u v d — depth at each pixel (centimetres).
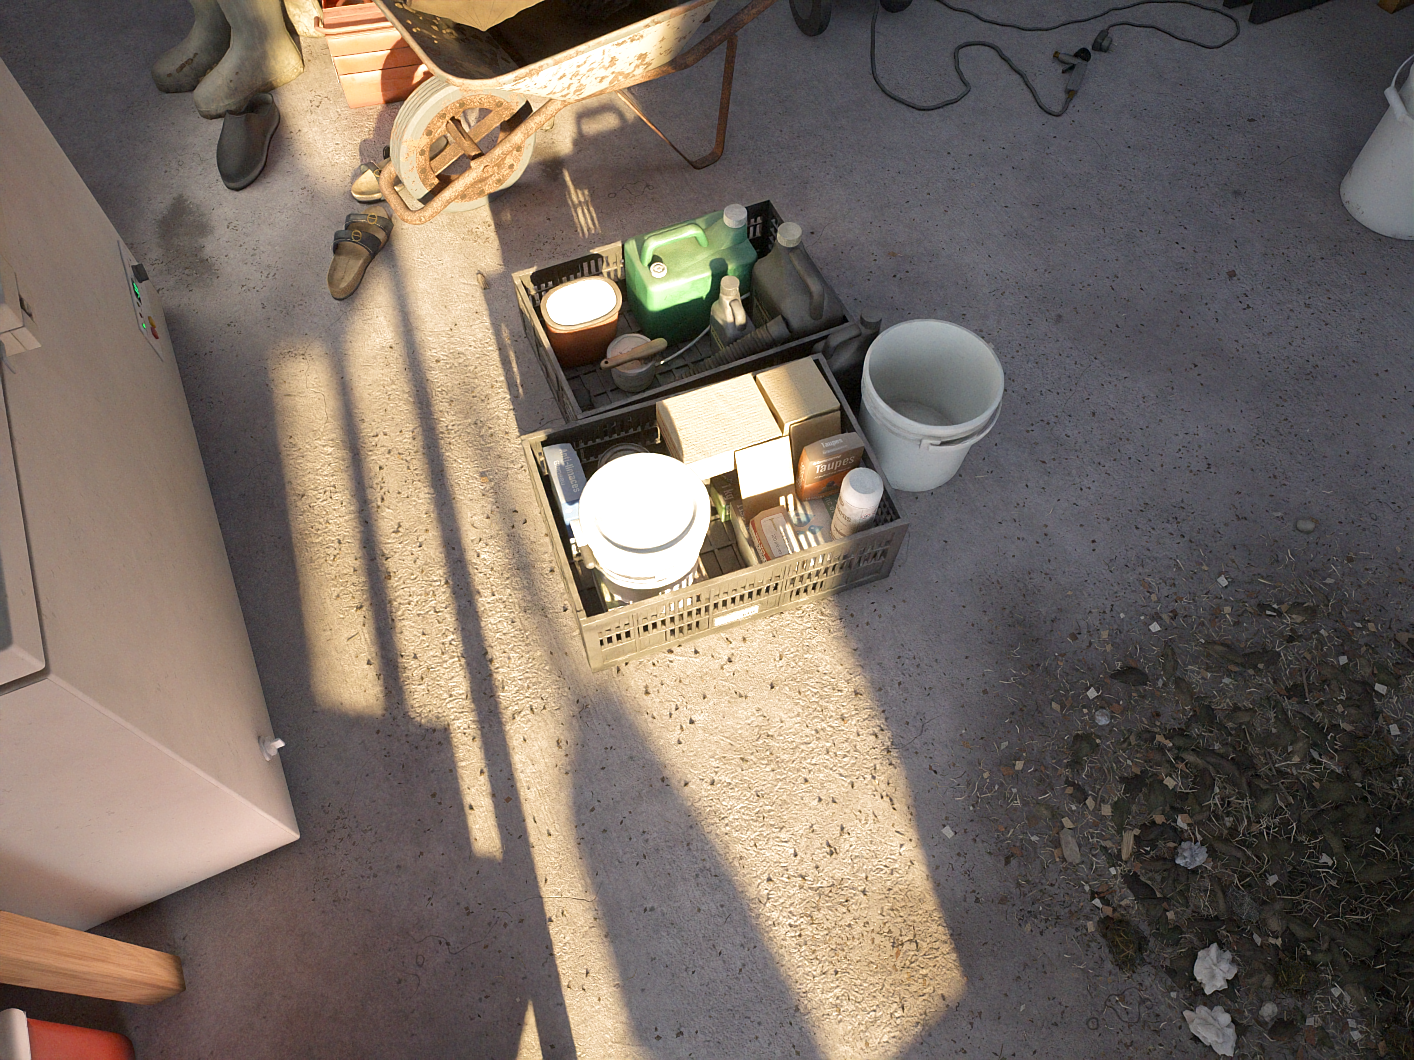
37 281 144.9
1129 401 218.0
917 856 170.4
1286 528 203.1
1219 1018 156.2
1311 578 197.6
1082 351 224.5
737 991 159.8
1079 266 237.0
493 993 159.1
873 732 180.9
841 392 190.4
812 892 167.3
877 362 199.8
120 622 125.0
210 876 163.4
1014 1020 158.5
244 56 251.7
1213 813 173.3
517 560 196.6
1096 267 236.7
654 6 228.6
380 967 160.6
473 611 191.1
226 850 157.5
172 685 134.6
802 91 265.9
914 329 197.1
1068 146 257.1
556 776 176.0
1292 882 169.0
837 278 233.9
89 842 134.9
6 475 108.2
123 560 134.7
